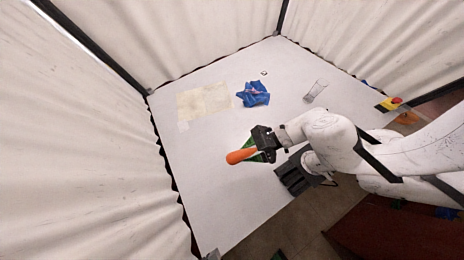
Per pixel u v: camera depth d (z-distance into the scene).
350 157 0.194
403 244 0.601
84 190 0.255
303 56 0.917
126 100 0.616
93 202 0.267
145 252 0.300
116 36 0.588
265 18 0.927
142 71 0.762
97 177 0.286
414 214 0.688
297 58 0.912
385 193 0.232
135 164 0.443
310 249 0.962
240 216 0.498
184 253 0.414
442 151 0.139
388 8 0.545
